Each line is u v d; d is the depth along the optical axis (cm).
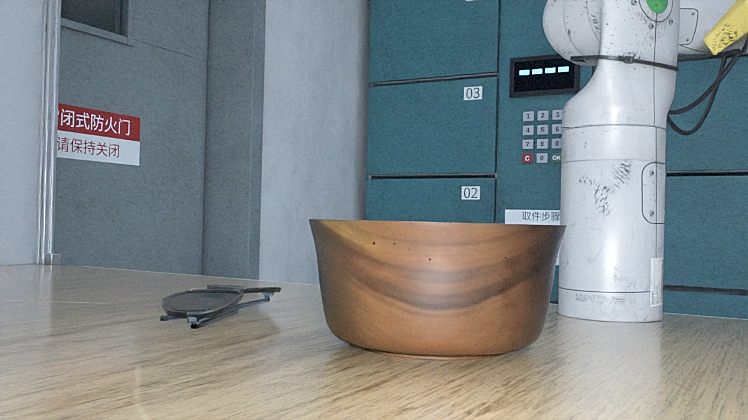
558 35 67.5
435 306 40.1
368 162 238.7
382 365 40.8
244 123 192.5
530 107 212.5
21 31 112.7
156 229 183.4
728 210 185.5
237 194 193.1
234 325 54.5
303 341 48.1
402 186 232.2
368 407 31.5
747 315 182.9
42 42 115.7
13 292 73.4
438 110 226.4
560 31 67.0
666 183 192.9
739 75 184.9
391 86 235.0
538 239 41.5
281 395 33.3
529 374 39.3
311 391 34.2
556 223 207.9
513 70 214.8
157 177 183.4
